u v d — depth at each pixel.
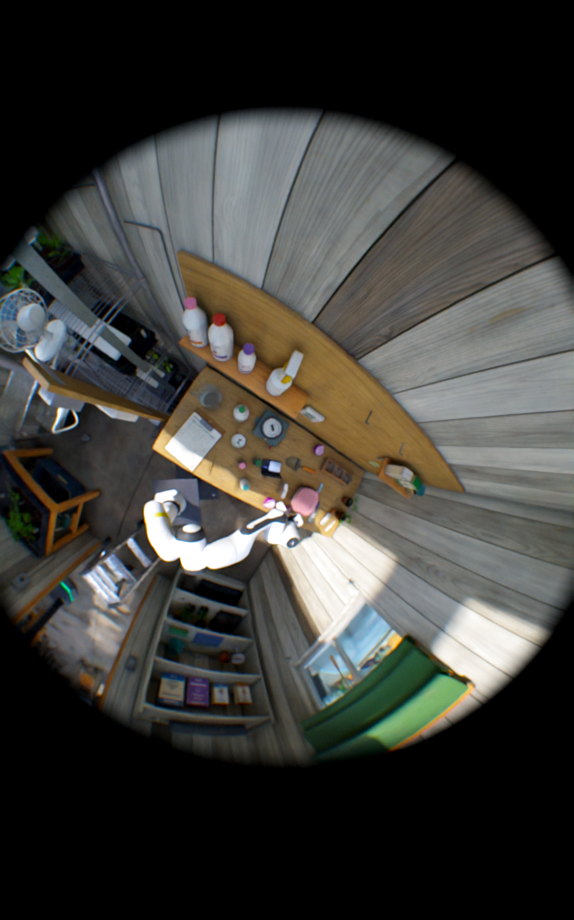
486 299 0.110
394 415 0.459
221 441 0.986
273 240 0.197
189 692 0.403
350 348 0.358
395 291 0.191
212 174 0.091
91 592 1.169
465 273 0.105
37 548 0.564
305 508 1.051
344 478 1.215
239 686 0.591
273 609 1.215
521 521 0.312
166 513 0.740
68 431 1.245
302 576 1.236
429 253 0.115
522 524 0.303
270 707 0.429
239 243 0.218
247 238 0.204
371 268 0.179
